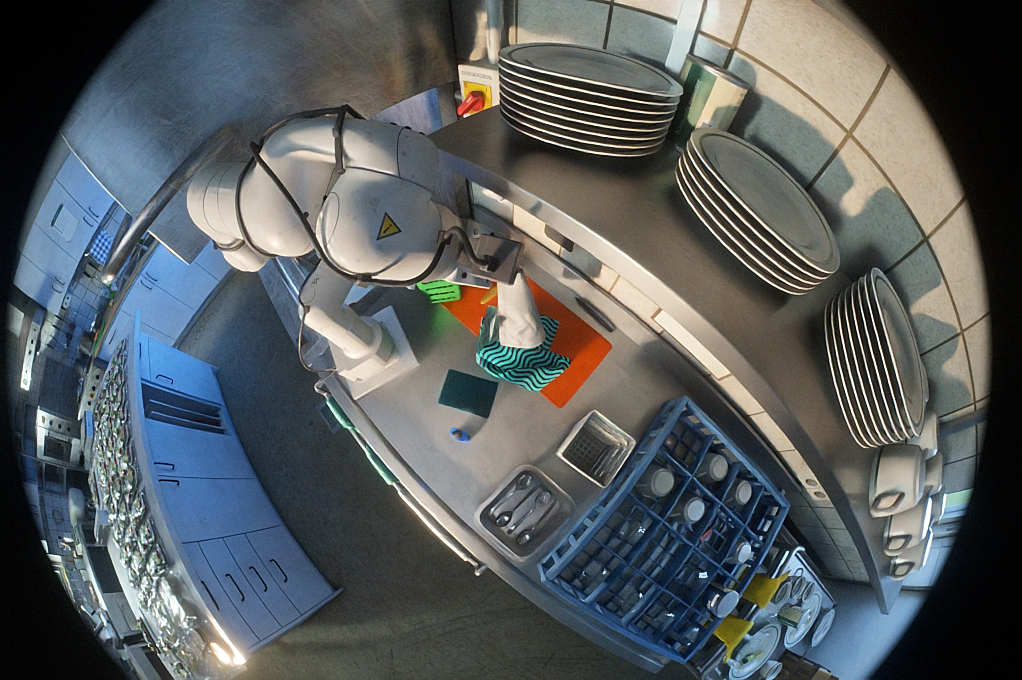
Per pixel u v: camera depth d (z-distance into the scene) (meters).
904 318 0.072
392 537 1.255
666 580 0.421
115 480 0.415
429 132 0.561
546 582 0.426
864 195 0.102
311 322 0.429
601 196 0.190
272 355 1.626
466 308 0.732
